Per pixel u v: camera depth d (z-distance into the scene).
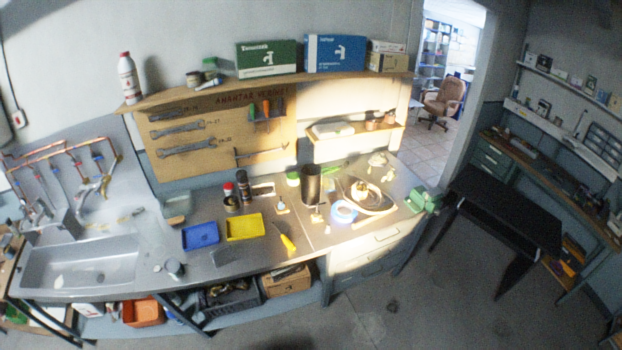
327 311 1.504
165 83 0.877
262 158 1.290
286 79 0.934
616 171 0.838
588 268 1.145
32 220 0.644
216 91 0.846
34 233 0.694
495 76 1.740
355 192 1.182
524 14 1.442
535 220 1.209
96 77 0.701
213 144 1.127
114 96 0.789
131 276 0.876
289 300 1.386
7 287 0.382
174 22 0.751
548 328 1.017
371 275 1.522
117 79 0.759
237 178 1.065
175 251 0.890
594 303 0.948
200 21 0.797
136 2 0.625
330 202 1.201
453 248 1.931
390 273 1.765
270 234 1.019
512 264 1.553
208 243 0.925
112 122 0.835
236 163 1.241
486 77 1.681
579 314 0.960
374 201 1.200
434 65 5.726
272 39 0.920
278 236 1.012
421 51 5.242
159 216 1.046
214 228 1.019
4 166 0.515
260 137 1.213
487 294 1.477
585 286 1.132
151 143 0.979
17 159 0.567
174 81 0.891
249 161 1.267
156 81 0.853
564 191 1.230
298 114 1.239
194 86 0.879
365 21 1.067
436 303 1.496
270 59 0.920
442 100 4.079
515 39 1.581
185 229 0.983
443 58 5.810
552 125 1.469
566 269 1.232
